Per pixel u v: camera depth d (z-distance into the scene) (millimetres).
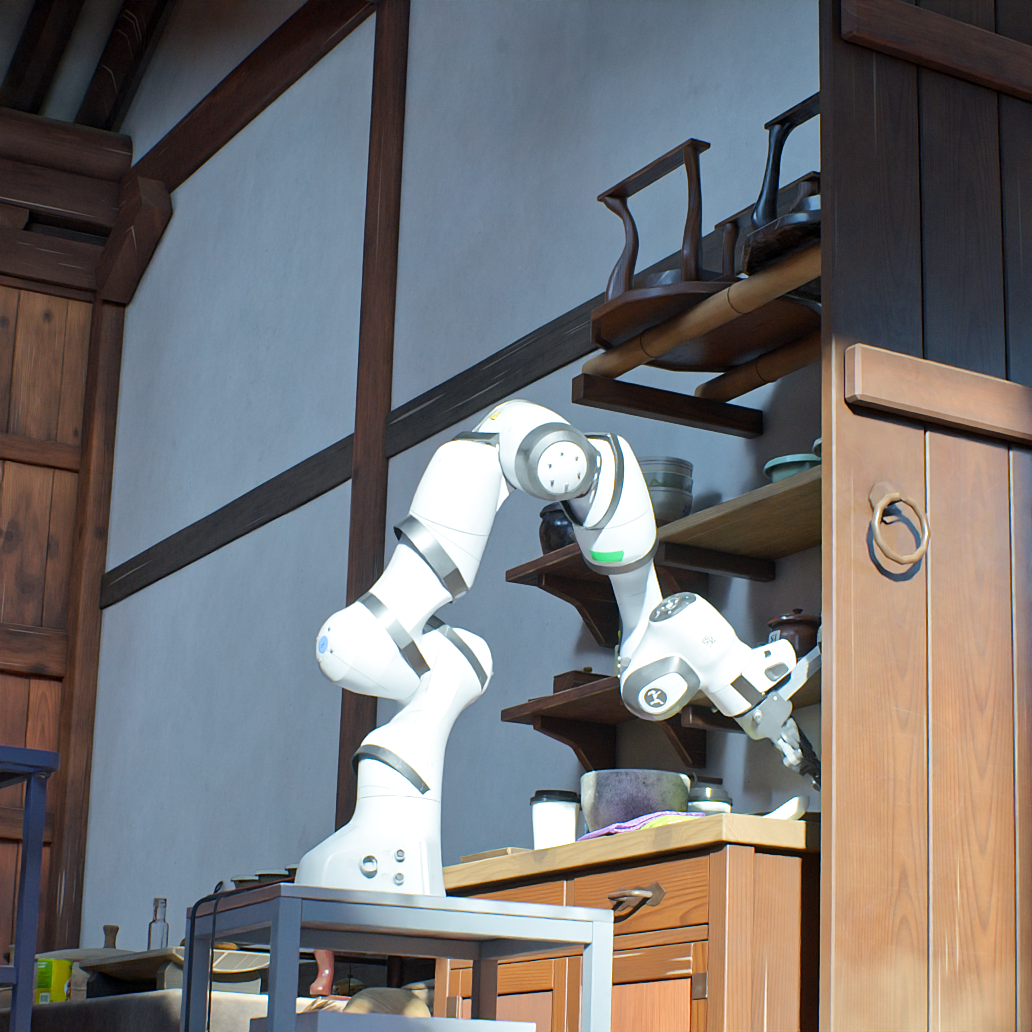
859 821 3226
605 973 3080
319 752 6027
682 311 4120
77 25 7961
